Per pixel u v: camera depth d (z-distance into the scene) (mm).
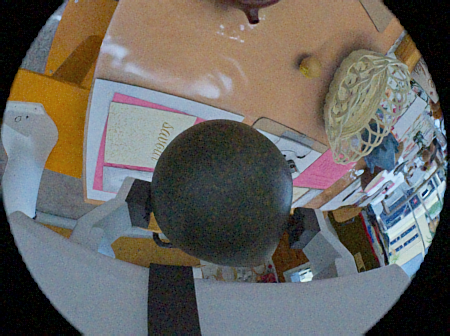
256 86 284
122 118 261
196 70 243
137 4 152
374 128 409
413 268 2056
